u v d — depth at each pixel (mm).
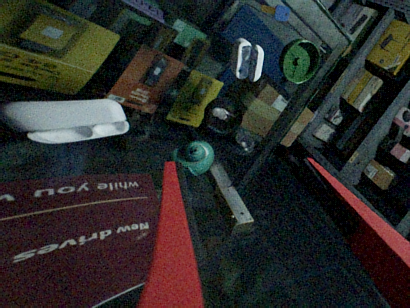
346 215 71
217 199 547
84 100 314
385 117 1154
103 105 318
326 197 78
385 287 62
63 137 328
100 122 318
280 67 468
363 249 68
